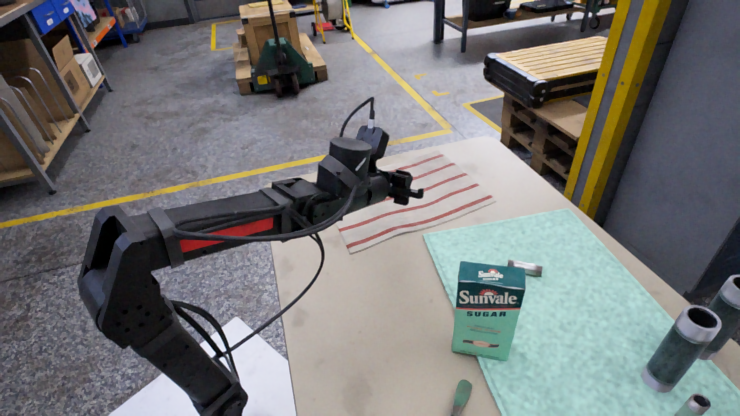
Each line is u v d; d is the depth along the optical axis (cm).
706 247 141.2
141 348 45.4
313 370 66.1
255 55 369.9
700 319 53.0
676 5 128.2
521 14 422.7
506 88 216.4
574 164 177.9
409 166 112.0
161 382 75.7
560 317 70.5
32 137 247.2
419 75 367.9
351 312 74.7
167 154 281.7
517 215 93.1
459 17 429.1
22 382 150.8
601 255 81.3
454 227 91.3
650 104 148.9
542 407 58.8
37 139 255.7
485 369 63.9
